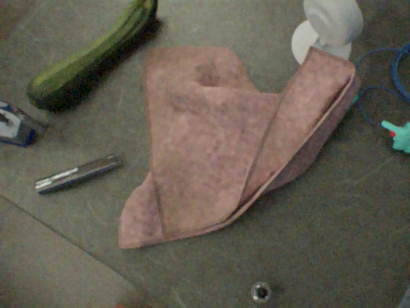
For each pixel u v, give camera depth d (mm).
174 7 601
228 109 527
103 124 567
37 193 548
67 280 1336
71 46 587
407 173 560
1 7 1512
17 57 583
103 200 547
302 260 536
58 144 560
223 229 542
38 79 538
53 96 539
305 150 527
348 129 570
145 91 573
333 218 547
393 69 577
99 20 596
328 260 537
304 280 532
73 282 1335
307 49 583
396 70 575
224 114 529
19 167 554
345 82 540
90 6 599
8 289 1329
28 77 578
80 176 538
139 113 570
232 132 537
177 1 603
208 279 530
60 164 555
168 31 594
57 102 546
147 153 560
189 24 596
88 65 552
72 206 545
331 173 558
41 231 1364
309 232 543
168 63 574
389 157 564
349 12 491
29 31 591
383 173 559
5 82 576
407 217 549
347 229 545
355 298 528
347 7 490
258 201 550
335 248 540
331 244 541
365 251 540
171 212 537
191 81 537
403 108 577
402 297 529
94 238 538
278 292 528
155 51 578
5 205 1378
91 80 578
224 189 546
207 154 543
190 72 545
